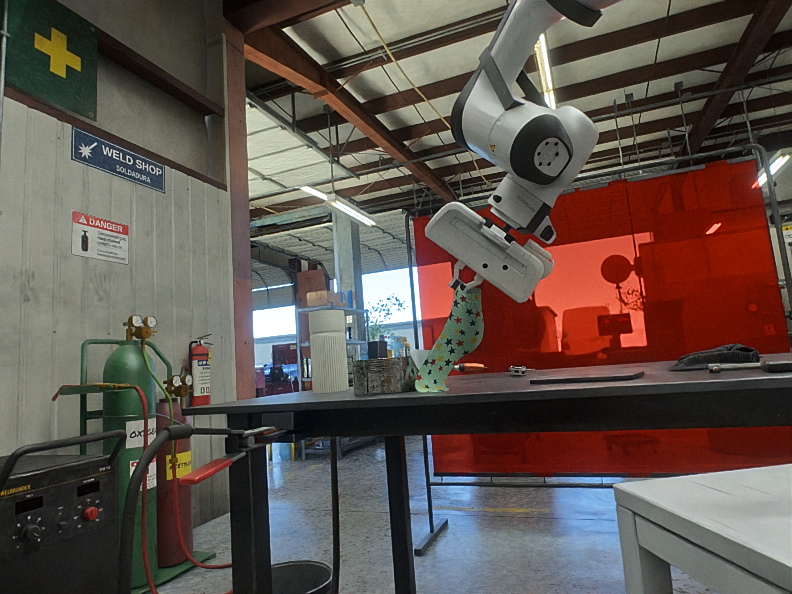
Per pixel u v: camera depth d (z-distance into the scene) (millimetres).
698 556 322
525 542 2470
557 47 6259
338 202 5858
